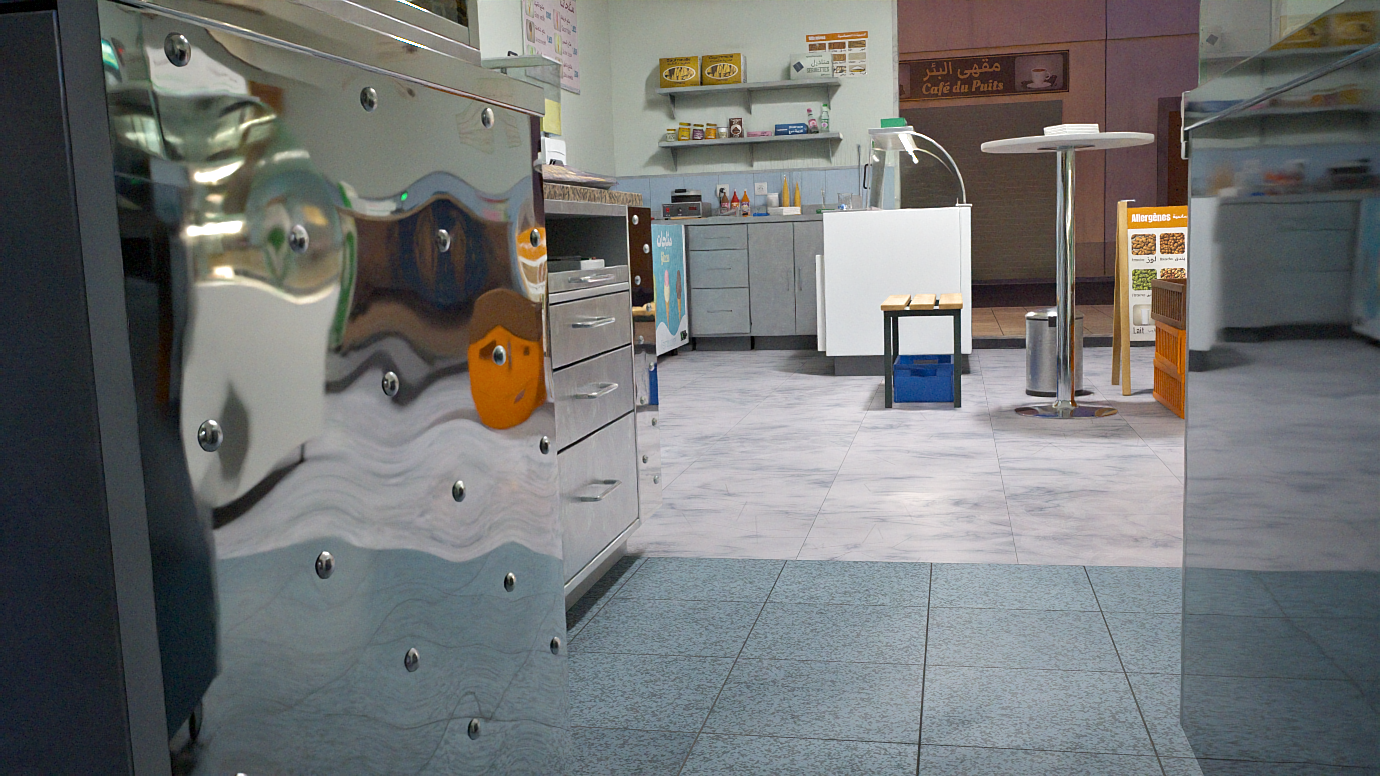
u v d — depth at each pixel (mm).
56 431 628
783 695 1964
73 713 649
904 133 6097
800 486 3595
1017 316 10169
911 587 2534
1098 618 2291
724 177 8416
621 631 2316
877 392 5650
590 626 2353
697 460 4079
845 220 6211
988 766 1677
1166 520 3025
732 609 2428
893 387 5805
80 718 649
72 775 655
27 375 627
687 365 7174
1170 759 1678
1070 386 4801
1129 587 2479
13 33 603
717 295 7905
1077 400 5157
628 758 1745
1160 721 1807
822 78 7973
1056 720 1825
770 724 1849
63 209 610
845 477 3704
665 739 1807
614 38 8447
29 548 641
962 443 4220
